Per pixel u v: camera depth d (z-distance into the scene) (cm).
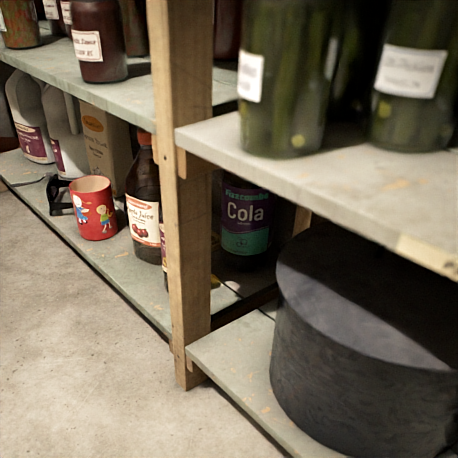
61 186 123.0
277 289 93.8
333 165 43.6
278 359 63.9
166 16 45.2
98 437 81.0
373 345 47.5
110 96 63.5
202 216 63.7
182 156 54.2
